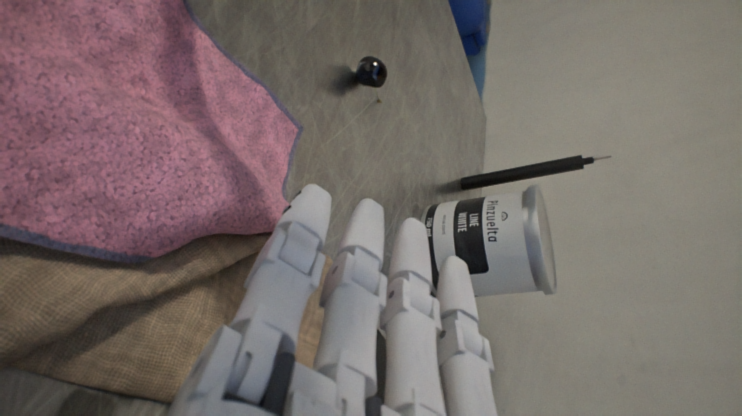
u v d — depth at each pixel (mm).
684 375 427
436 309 126
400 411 94
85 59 149
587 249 570
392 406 94
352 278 114
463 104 689
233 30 227
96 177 136
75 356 133
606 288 522
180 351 156
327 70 310
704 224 524
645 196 588
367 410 80
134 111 147
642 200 585
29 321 116
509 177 568
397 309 118
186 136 158
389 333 115
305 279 98
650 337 464
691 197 557
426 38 555
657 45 801
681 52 759
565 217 621
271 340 79
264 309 83
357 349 92
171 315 158
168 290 156
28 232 122
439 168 519
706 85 680
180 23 185
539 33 1024
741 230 500
